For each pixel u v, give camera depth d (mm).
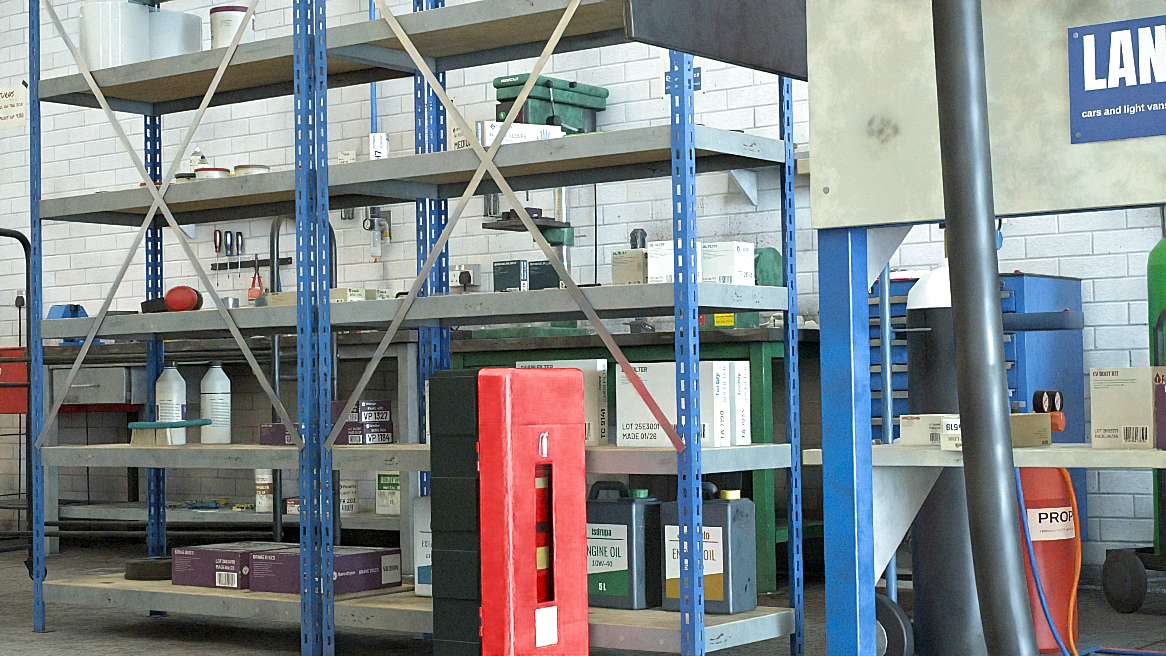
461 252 7559
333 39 4686
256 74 5287
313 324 4739
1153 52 2699
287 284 8147
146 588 5124
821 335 3039
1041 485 4233
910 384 4169
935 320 4105
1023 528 4086
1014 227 6146
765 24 3237
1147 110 2703
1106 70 2740
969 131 2700
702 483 4378
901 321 5817
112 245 8846
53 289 9103
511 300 4333
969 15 2713
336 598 4780
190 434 8503
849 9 2997
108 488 8837
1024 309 5608
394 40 4819
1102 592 5879
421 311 4498
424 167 4499
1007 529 2661
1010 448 2683
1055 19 2791
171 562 5362
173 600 5008
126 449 5131
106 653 4872
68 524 6856
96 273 8912
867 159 2974
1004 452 2672
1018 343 5618
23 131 9261
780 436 6661
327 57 5043
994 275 2697
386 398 7791
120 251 8811
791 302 4384
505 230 6903
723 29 3126
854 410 3006
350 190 4864
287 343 7106
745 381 4365
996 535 2659
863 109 2980
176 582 5203
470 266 7478
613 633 4147
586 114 7033
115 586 5195
